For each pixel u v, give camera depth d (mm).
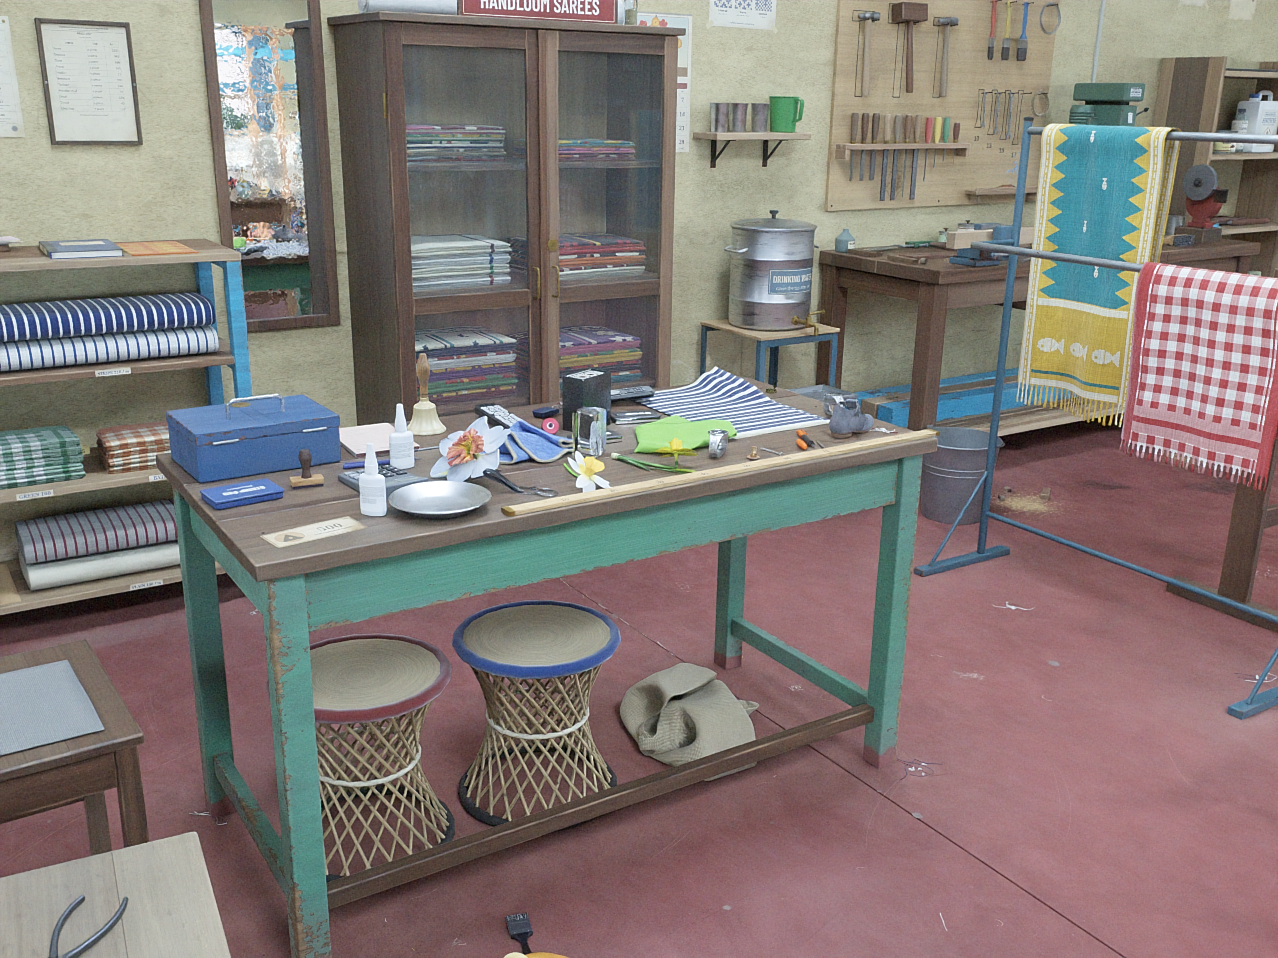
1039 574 3844
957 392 5042
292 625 1845
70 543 3265
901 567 2569
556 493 2111
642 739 2720
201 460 2116
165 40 3357
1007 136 5160
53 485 3187
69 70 3245
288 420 2198
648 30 3691
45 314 3089
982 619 3502
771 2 4397
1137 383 3136
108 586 3317
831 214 4816
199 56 3414
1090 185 3373
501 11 3440
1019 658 3261
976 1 4906
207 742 2430
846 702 2785
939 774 2693
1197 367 2989
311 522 1948
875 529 4218
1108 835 2483
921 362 4446
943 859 2393
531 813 2518
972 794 2618
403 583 1947
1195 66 5500
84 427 3508
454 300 3593
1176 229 5331
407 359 3562
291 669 1863
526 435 2320
